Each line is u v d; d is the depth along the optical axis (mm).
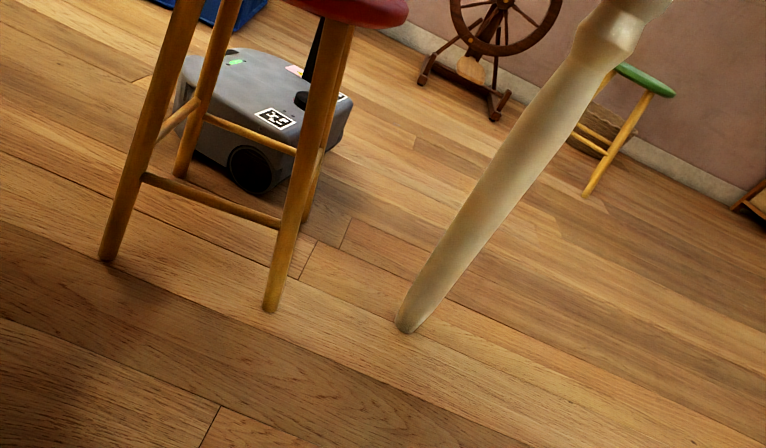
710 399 984
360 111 1469
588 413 790
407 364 708
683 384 987
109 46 1117
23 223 624
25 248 596
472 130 1804
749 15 2202
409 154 1360
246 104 827
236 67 938
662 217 1938
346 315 736
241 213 594
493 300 940
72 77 947
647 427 826
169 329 590
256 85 910
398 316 755
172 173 832
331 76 503
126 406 496
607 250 1402
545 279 1100
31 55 950
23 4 1102
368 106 1536
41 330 524
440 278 672
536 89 2525
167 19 1404
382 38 2417
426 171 1313
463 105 2041
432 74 2257
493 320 888
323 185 1020
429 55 2333
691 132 2513
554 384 815
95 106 901
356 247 889
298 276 760
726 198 2670
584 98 504
